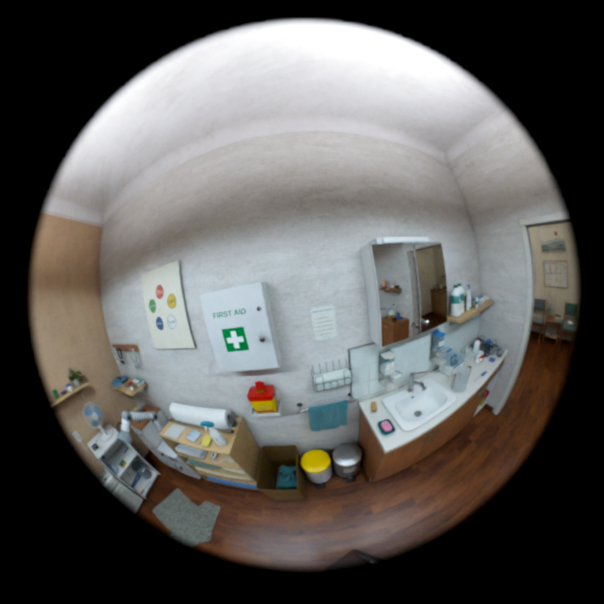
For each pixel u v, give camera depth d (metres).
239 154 0.794
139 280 0.810
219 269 0.860
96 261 0.670
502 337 0.695
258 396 0.804
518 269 0.476
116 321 0.803
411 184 0.890
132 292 0.809
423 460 0.618
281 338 0.915
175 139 0.522
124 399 0.725
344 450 0.858
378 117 0.644
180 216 0.805
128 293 0.804
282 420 0.967
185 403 0.910
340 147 0.835
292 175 0.839
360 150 0.845
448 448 0.574
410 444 0.537
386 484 0.541
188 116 0.380
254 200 0.839
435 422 0.524
